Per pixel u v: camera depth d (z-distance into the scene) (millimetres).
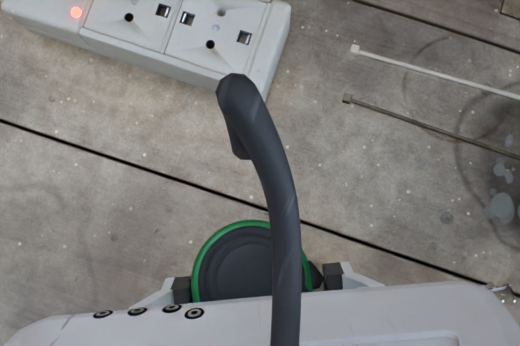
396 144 282
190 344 174
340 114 284
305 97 286
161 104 287
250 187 281
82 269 278
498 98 284
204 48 254
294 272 95
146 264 278
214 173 282
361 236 277
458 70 286
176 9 256
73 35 263
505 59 286
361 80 286
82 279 277
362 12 290
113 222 280
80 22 257
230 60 253
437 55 287
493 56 286
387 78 286
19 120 287
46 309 276
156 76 288
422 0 290
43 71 290
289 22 272
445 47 287
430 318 177
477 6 289
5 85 289
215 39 254
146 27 255
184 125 285
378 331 172
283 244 93
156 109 286
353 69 287
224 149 284
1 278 278
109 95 288
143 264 278
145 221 280
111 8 257
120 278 277
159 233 279
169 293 235
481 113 283
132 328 188
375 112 284
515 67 285
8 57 291
